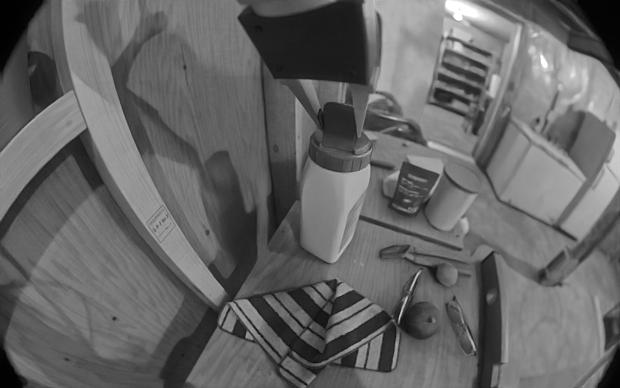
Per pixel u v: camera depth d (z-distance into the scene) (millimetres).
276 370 282
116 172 138
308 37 102
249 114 445
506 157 1646
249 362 288
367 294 385
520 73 1206
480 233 1441
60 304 115
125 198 157
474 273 404
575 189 1025
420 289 388
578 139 987
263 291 384
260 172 585
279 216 787
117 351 209
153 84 203
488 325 298
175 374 376
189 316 421
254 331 326
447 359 278
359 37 92
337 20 84
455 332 313
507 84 1410
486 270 386
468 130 3129
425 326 291
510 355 716
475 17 1778
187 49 224
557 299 869
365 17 78
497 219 1560
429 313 302
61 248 126
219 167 412
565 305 793
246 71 374
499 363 209
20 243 62
